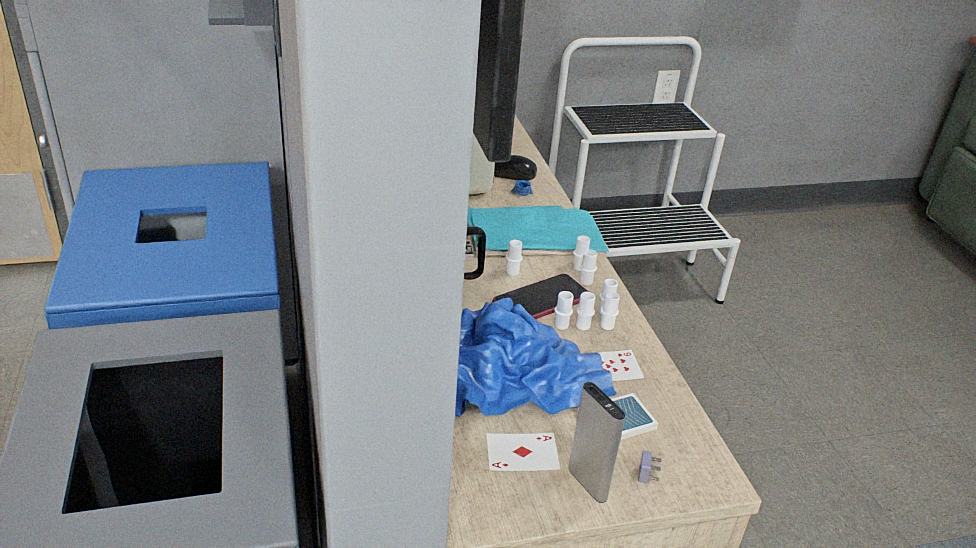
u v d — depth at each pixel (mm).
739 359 2222
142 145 1674
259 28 1601
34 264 2345
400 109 617
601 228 2293
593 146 2569
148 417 1267
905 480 1907
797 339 2311
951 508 1848
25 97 2088
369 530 874
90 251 1352
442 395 790
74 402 1076
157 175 1568
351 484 828
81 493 1183
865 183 2920
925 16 2596
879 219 2906
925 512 1833
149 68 1594
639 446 1100
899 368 2238
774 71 2575
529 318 1254
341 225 660
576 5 2301
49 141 1628
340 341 725
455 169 657
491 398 1151
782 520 1787
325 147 620
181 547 911
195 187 1542
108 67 1575
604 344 1270
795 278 2562
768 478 1882
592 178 2635
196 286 1296
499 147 802
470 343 1228
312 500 1729
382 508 859
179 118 1662
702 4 2390
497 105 776
